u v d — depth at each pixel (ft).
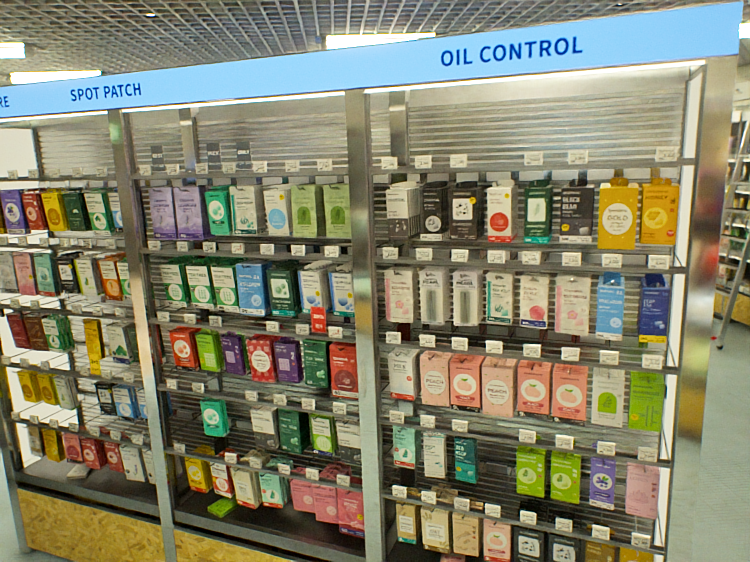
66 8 8.516
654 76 6.615
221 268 6.771
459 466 6.208
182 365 7.460
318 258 6.006
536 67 4.814
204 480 7.683
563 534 5.618
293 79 5.676
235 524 7.377
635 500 5.509
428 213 5.722
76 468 8.781
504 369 5.697
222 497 7.975
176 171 6.481
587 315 5.330
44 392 8.596
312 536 7.086
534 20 10.549
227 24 9.914
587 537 5.531
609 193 4.998
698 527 9.195
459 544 6.364
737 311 18.587
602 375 5.411
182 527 7.756
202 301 7.073
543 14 9.923
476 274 5.683
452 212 5.584
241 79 5.897
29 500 8.832
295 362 6.706
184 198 6.755
